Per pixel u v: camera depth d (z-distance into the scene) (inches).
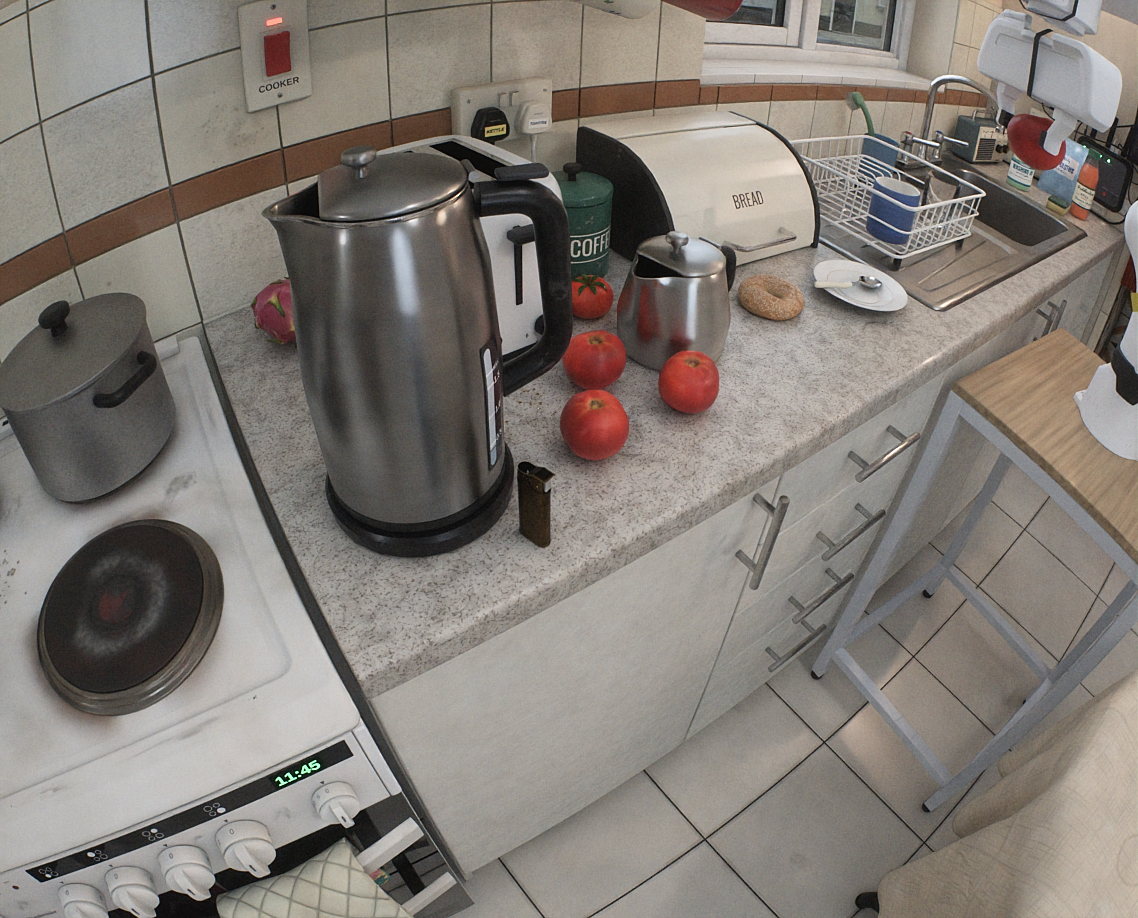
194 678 17.80
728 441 26.46
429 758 26.04
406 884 27.54
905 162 55.48
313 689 17.91
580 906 43.45
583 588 22.92
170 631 18.36
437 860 29.38
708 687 42.97
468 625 20.25
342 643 19.31
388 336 16.55
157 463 24.41
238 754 16.39
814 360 30.83
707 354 28.97
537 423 26.81
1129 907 15.34
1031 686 56.31
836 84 49.66
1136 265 28.23
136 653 17.58
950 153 64.97
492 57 32.63
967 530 57.77
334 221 15.02
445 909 37.10
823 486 33.64
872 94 52.48
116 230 25.80
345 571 21.27
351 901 18.75
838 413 28.05
